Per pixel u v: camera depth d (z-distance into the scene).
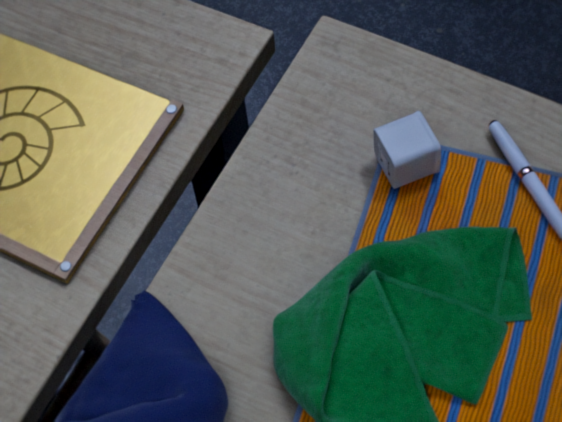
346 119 0.986
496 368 0.865
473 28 1.944
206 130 1.051
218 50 1.094
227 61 1.087
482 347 0.867
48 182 1.028
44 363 0.949
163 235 1.787
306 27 1.966
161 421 0.825
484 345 0.867
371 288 0.878
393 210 0.937
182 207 1.809
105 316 1.726
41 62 1.095
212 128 1.057
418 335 0.874
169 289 0.918
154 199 1.018
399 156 0.915
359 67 1.012
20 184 1.029
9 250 0.992
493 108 0.983
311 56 1.021
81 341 0.975
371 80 1.004
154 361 0.861
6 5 1.140
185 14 1.118
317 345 0.851
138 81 1.082
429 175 0.951
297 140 0.979
